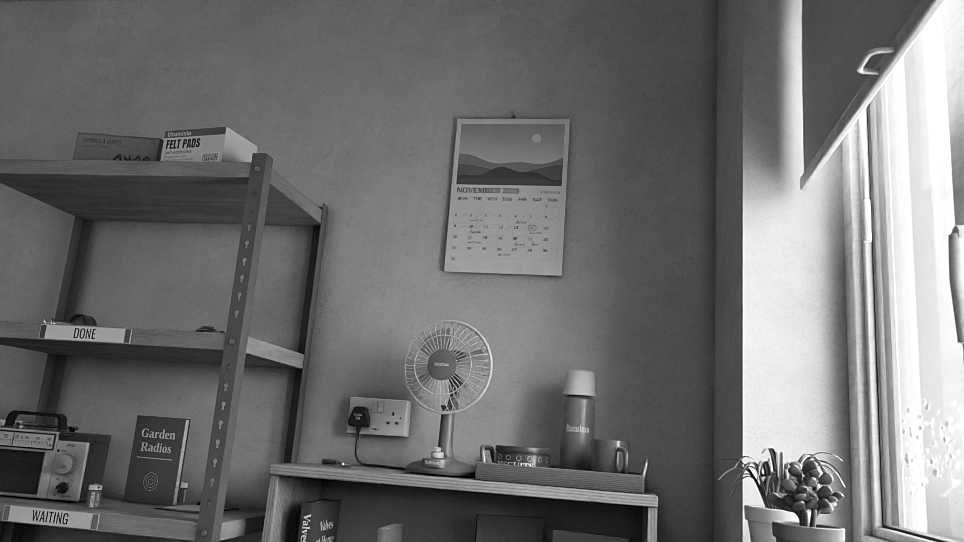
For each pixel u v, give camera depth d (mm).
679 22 2038
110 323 2100
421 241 2012
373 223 2045
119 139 1839
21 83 2330
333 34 2197
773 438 1374
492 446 1742
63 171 1764
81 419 2049
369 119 2117
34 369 2104
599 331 1886
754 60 1541
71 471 1701
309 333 1959
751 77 1534
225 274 2079
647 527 1485
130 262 2133
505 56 2096
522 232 1958
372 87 2138
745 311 1432
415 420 1907
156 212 2025
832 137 1229
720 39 1928
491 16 2130
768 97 1519
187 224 2132
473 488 1544
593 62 2051
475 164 2022
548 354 1893
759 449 1374
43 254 2182
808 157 1418
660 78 2011
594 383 1749
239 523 1630
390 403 1885
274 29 2232
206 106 2209
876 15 1059
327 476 1596
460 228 1987
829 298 1414
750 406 1393
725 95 1793
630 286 1899
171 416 2011
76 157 1827
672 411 1816
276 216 1978
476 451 1867
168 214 2036
